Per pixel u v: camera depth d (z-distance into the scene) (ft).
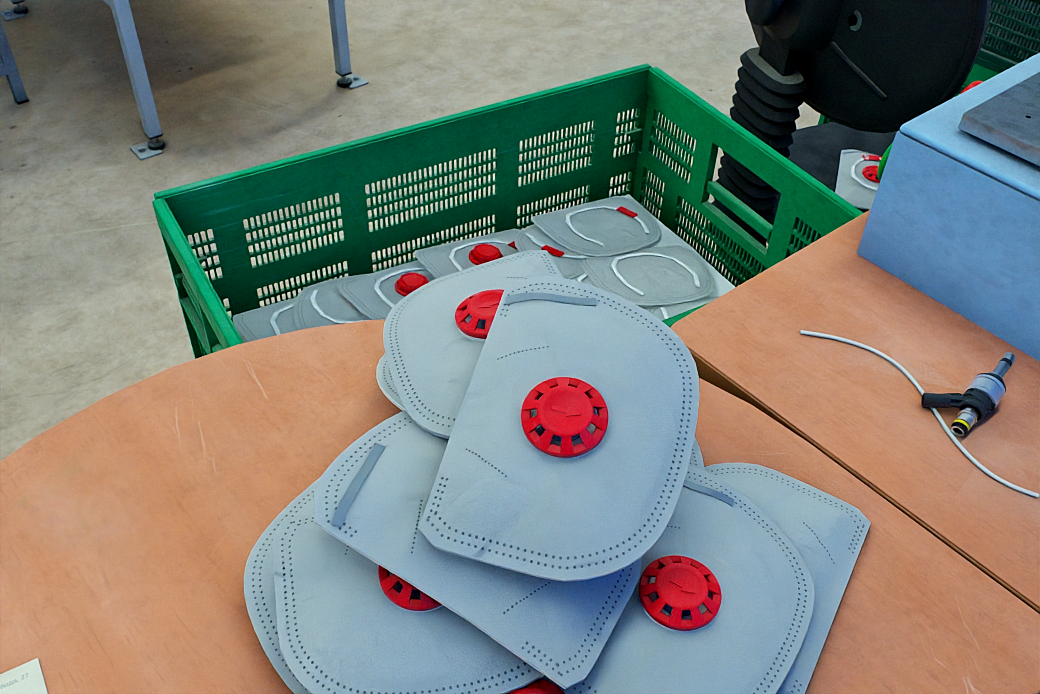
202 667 1.567
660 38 8.710
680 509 1.690
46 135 7.239
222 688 1.542
